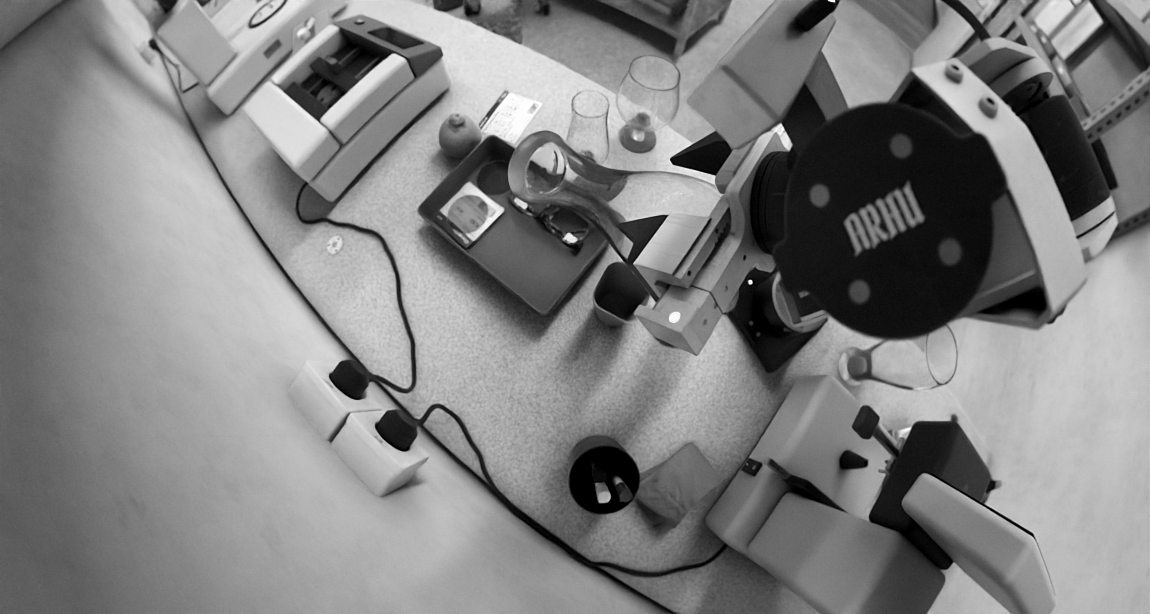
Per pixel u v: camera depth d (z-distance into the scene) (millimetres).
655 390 509
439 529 307
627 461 465
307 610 124
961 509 133
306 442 261
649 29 1806
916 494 183
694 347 169
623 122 600
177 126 529
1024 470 338
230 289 339
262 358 302
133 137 284
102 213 161
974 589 293
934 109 72
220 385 212
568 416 502
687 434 496
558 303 518
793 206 95
